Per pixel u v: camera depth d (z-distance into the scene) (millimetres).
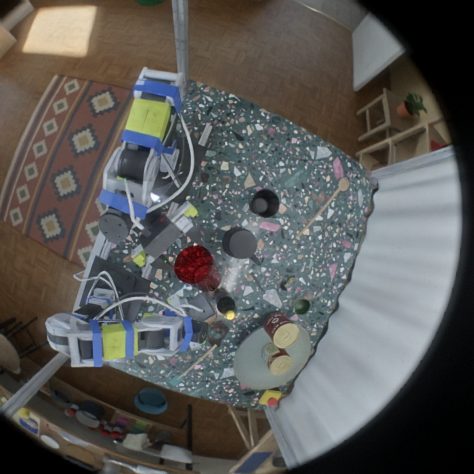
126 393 1488
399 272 519
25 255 1530
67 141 1556
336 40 1599
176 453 840
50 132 1559
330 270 780
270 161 795
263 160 795
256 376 724
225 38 1591
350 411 409
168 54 1584
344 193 791
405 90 1269
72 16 1617
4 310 1512
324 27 1606
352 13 1626
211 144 798
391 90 1503
